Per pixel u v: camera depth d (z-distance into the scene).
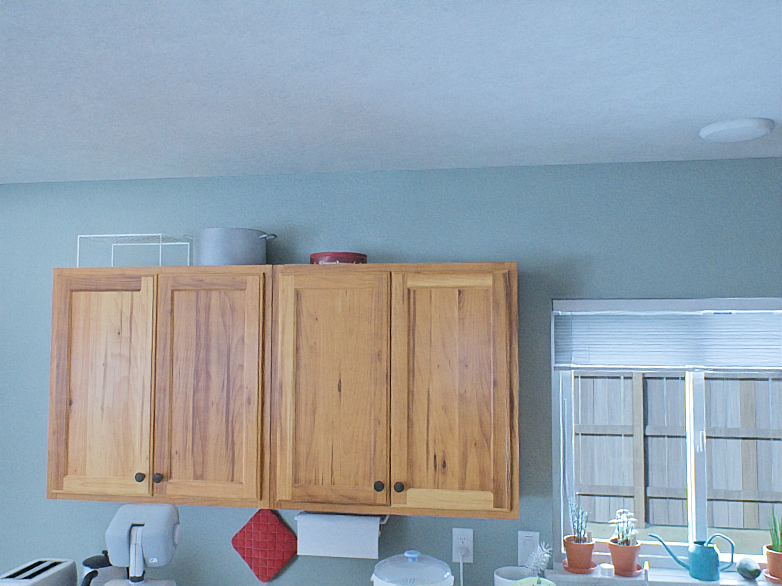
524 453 2.315
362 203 2.448
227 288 2.166
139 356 2.200
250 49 1.414
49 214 2.635
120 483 2.185
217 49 1.415
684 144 2.099
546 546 2.288
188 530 2.481
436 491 2.033
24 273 2.638
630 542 2.232
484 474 2.020
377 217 2.437
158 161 2.326
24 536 2.578
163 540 1.608
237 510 2.457
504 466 2.005
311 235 2.471
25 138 2.060
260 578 2.401
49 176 2.552
